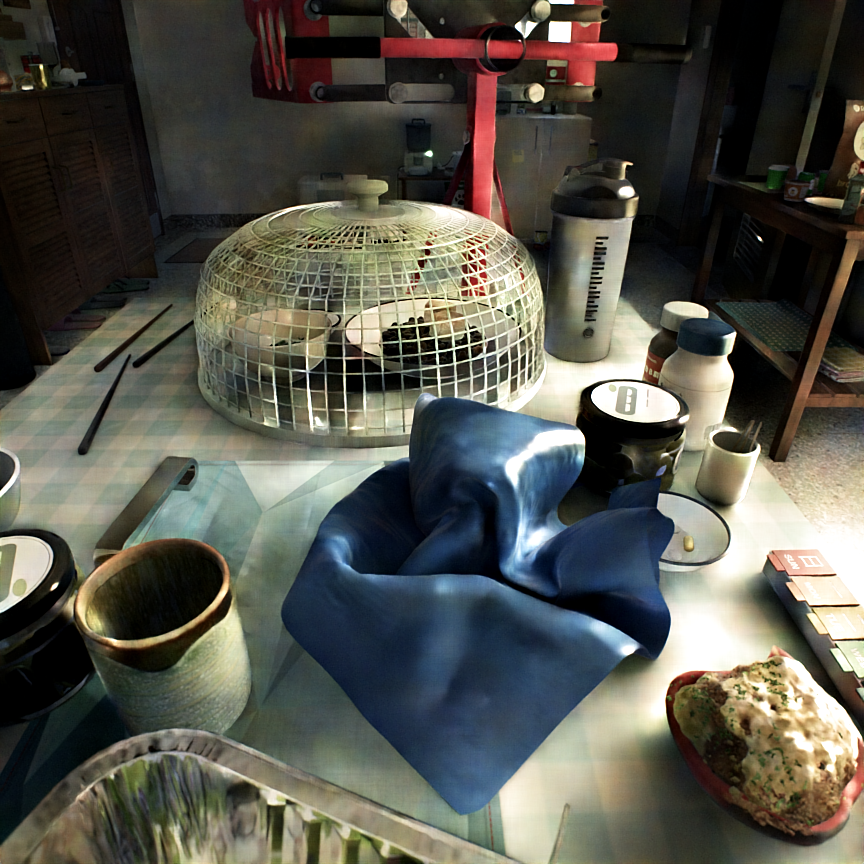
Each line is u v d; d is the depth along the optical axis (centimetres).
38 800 29.3
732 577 43.1
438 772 30.7
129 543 42.4
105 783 24.3
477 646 33.8
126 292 329.9
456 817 29.1
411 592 33.4
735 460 47.8
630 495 44.4
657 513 36.6
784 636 38.5
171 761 25.2
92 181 277.1
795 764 26.3
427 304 73.6
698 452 57.0
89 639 26.8
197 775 25.3
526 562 41.8
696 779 29.1
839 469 187.0
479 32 117.0
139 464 55.0
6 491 42.2
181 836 25.9
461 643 34.1
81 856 23.4
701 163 389.5
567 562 37.1
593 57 120.2
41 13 290.4
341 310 89.1
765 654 37.3
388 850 22.2
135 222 320.2
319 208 68.8
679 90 410.8
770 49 401.3
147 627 33.9
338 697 34.7
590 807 29.5
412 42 111.7
